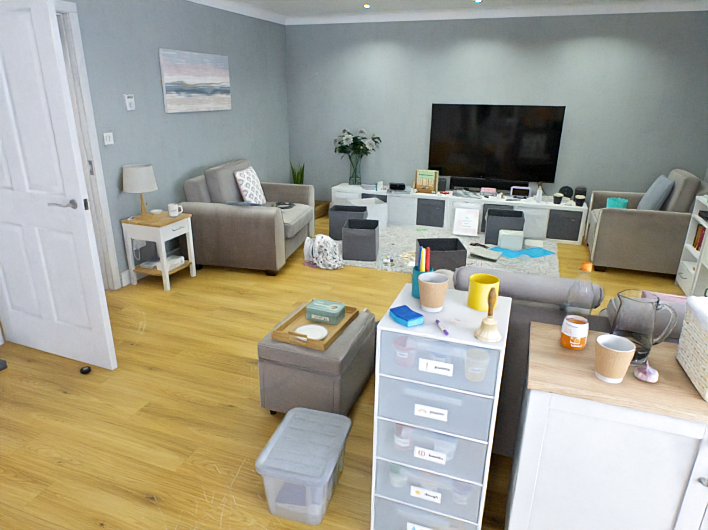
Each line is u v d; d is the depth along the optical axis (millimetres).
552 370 1464
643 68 4977
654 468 1377
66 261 2739
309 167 6597
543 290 1780
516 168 5633
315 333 2434
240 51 5280
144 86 4066
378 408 1668
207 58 4724
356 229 4620
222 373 2884
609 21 4951
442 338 1488
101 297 2738
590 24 5013
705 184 4389
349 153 6340
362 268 4582
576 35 5085
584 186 5445
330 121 6292
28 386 2741
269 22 5752
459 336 1490
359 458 2234
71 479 2098
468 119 5643
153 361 3002
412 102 5866
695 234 4050
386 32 5716
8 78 2471
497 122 5547
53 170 2552
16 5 2297
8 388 2721
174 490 2047
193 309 3705
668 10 4756
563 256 4969
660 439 1345
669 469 1363
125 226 3969
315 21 5948
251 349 3150
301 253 4977
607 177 5402
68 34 3384
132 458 2220
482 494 1618
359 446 2309
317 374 2299
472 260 4776
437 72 5663
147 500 1996
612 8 4894
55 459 2209
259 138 5870
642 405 1313
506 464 2207
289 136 6554
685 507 1374
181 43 4413
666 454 1353
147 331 3367
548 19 5125
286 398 2410
